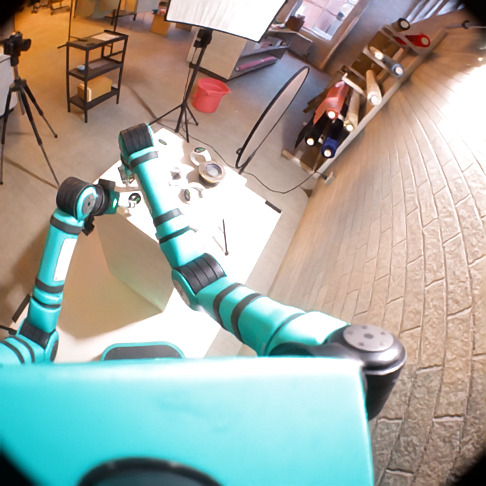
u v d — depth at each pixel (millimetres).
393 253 684
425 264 514
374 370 178
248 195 2048
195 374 100
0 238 1073
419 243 580
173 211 445
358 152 1650
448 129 626
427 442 210
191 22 937
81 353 1072
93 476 53
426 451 197
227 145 2245
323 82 4576
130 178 703
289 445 95
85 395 75
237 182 937
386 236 776
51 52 2071
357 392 123
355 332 229
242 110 2643
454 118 600
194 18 910
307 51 4996
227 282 410
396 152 1020
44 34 2267
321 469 90
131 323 1285
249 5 827
